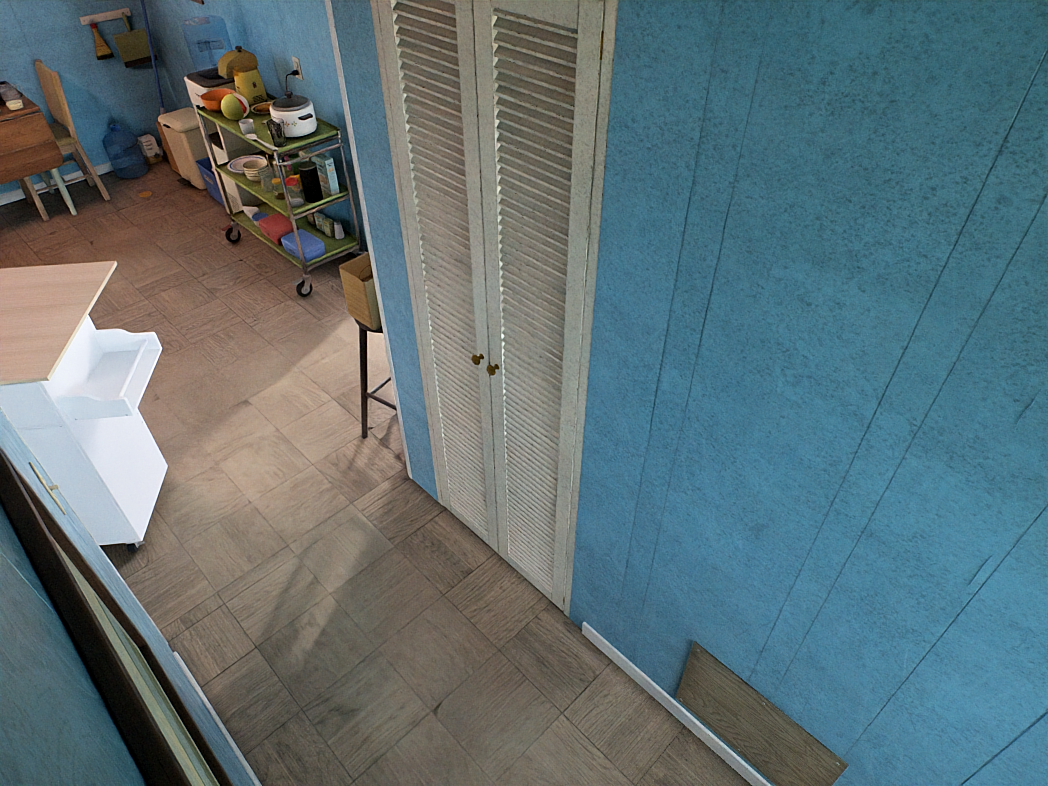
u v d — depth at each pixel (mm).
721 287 1298
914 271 1024
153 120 5409
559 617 2529
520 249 1696
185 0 4457
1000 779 1380
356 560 2720
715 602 1804
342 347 3712
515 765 2158
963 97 876
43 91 4685
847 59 952
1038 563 1103
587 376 1737
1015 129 852
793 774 1917
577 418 1860
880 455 1221
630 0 1149
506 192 1635
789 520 1462
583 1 1214
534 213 1604
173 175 5296
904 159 961
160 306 4016
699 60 1111
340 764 2167
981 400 1044
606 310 1565
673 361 1487
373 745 2208
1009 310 956
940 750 1464
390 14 1615
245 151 4382
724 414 1452
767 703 1842
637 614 2139
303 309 3975
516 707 2291
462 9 1438
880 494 1261
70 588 583
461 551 2745
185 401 3413
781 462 1400
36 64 4586
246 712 2290
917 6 865
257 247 4492
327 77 3655
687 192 1251
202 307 4003
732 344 1345
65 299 2461
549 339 1781
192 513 2902
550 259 1624
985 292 967
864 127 979
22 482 754
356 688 2344
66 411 2274
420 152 1810
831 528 1387
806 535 1447
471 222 1778
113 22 4920
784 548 1515
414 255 2072
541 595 2596
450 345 2185
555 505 2194
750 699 1893
